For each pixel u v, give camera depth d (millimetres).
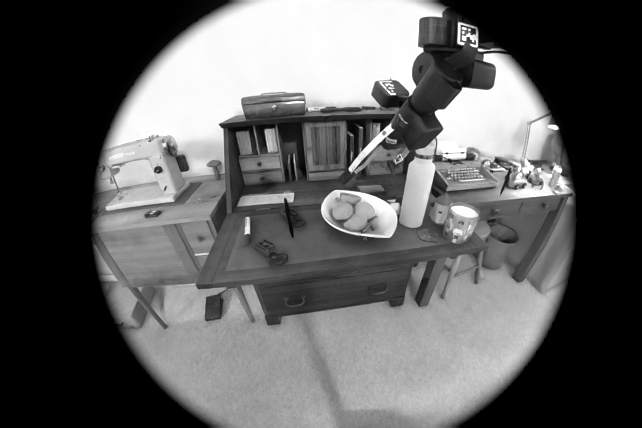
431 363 959
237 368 956
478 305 1216
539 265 1245
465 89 1054
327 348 1051
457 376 892
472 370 905
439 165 980
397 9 811
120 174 1000
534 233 1278
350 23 830
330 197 700
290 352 1033
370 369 956
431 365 951
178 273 871
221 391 858
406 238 609
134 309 1071
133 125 889
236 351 1029
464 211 561
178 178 865
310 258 548
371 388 883
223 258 553
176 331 1102
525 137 1165
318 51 879
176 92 862
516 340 993
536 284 1267
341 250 572
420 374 920
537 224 1249
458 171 959
